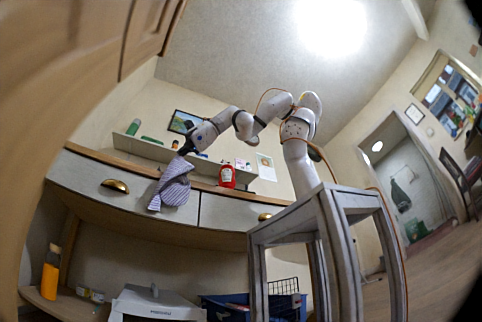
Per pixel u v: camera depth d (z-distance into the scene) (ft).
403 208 6.379
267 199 2.232
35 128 0.182
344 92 6.619
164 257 2.638
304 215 0.937
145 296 1.217
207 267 2.850
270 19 4.567
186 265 2.712
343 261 0.542
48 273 0.725
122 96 3.858
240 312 1.150
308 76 6.253
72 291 1.158
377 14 3.157
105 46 0.341
